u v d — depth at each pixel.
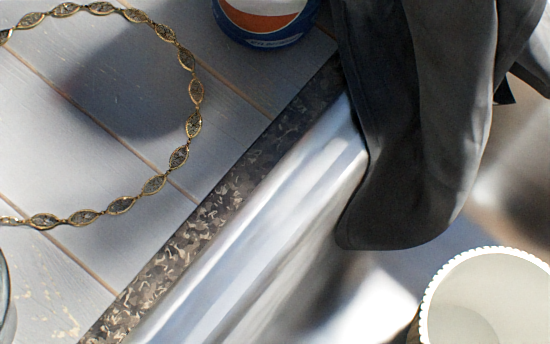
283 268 0.460
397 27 0.499
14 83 0.477
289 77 0.490
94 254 0.449
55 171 0.462
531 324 0.576
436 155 0.488
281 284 0.495
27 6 0.494
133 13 0.497
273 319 0.583
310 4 0.453
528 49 0.461
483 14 0.423
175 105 0.480
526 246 0.647
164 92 0.482
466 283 0.587
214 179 0.467
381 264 0.640
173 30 0.495
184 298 0.441
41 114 0.472
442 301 0.618
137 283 0.448
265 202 0.461
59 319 0.436
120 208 0.458
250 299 0.448
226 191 0.468
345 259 0.631
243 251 0.453
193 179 0.466
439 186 0.502
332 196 0.469
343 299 0.628
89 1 0.497
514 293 0.577
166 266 0.452
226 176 0.471
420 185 0.532
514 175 0.612
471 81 0.448
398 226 0.549
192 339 0.437
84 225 0.452
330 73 0.496
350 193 0.494
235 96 0.484
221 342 0.444
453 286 0.587
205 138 0.474
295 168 0.469
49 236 0.450
